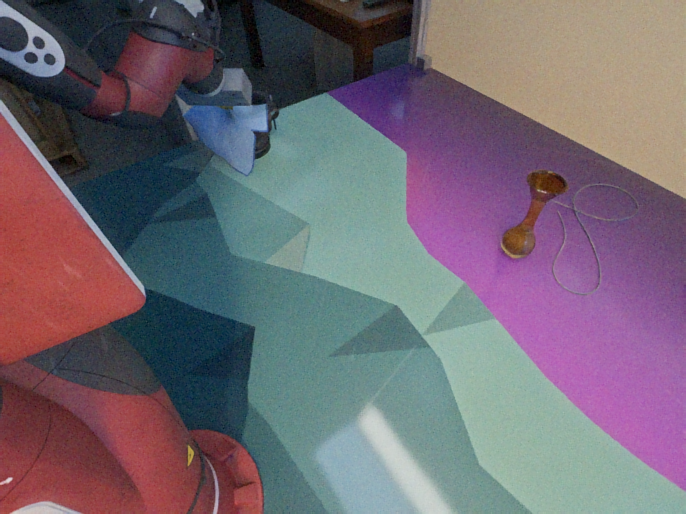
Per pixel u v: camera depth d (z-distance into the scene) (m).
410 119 1.094
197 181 0.940
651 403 0.566
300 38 3.348
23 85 0.421
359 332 0.659
